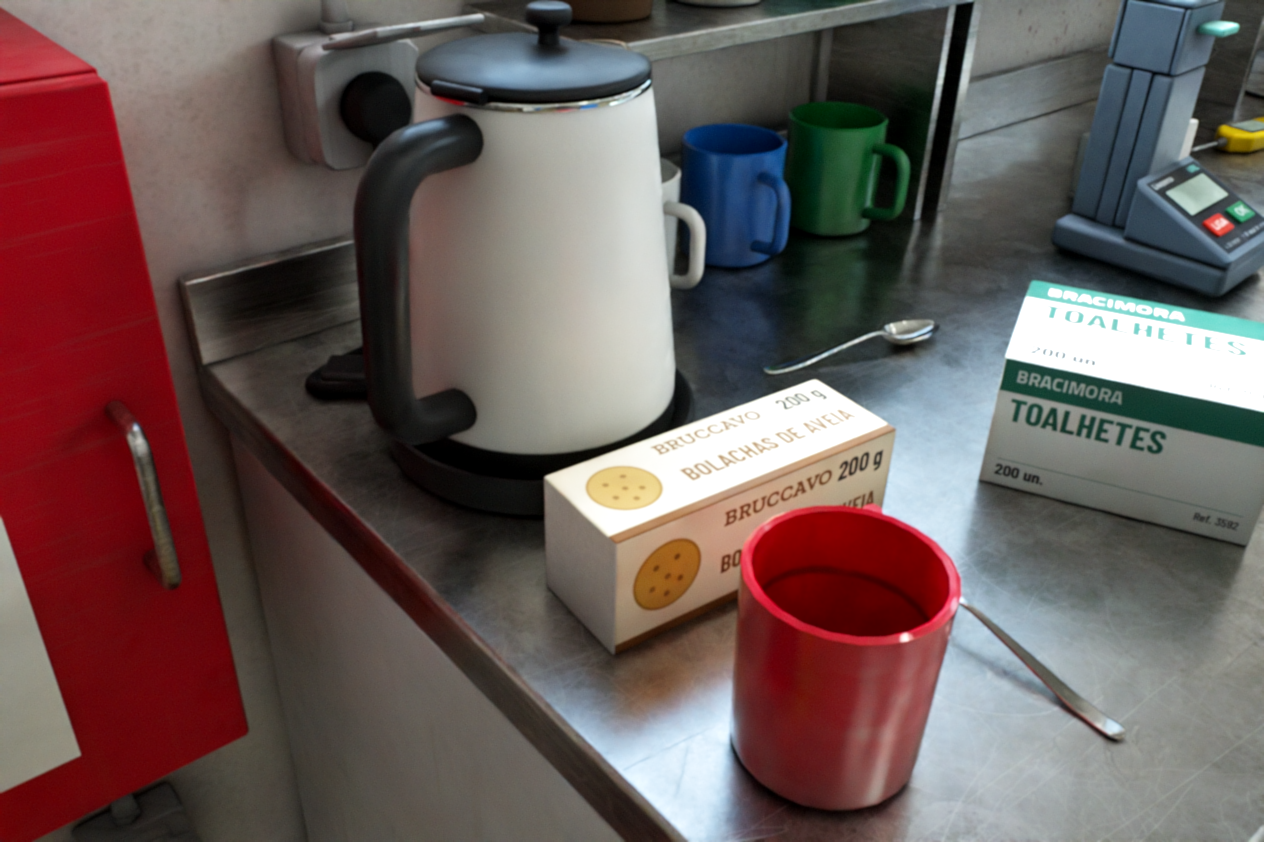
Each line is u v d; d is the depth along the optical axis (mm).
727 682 494
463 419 573
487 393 575
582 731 468
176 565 553
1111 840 427
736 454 533
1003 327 801
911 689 403
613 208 545
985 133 1199
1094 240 892
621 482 511
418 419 540
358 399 695
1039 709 485
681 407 659
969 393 719
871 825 431
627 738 465
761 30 733
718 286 850
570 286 550
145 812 839
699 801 439
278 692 907
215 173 694
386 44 672
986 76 1169
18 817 597
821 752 416
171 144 669
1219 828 433
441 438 568
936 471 641
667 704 482
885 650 386
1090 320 632
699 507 496
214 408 732
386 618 604
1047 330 620
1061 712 483
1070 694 488
